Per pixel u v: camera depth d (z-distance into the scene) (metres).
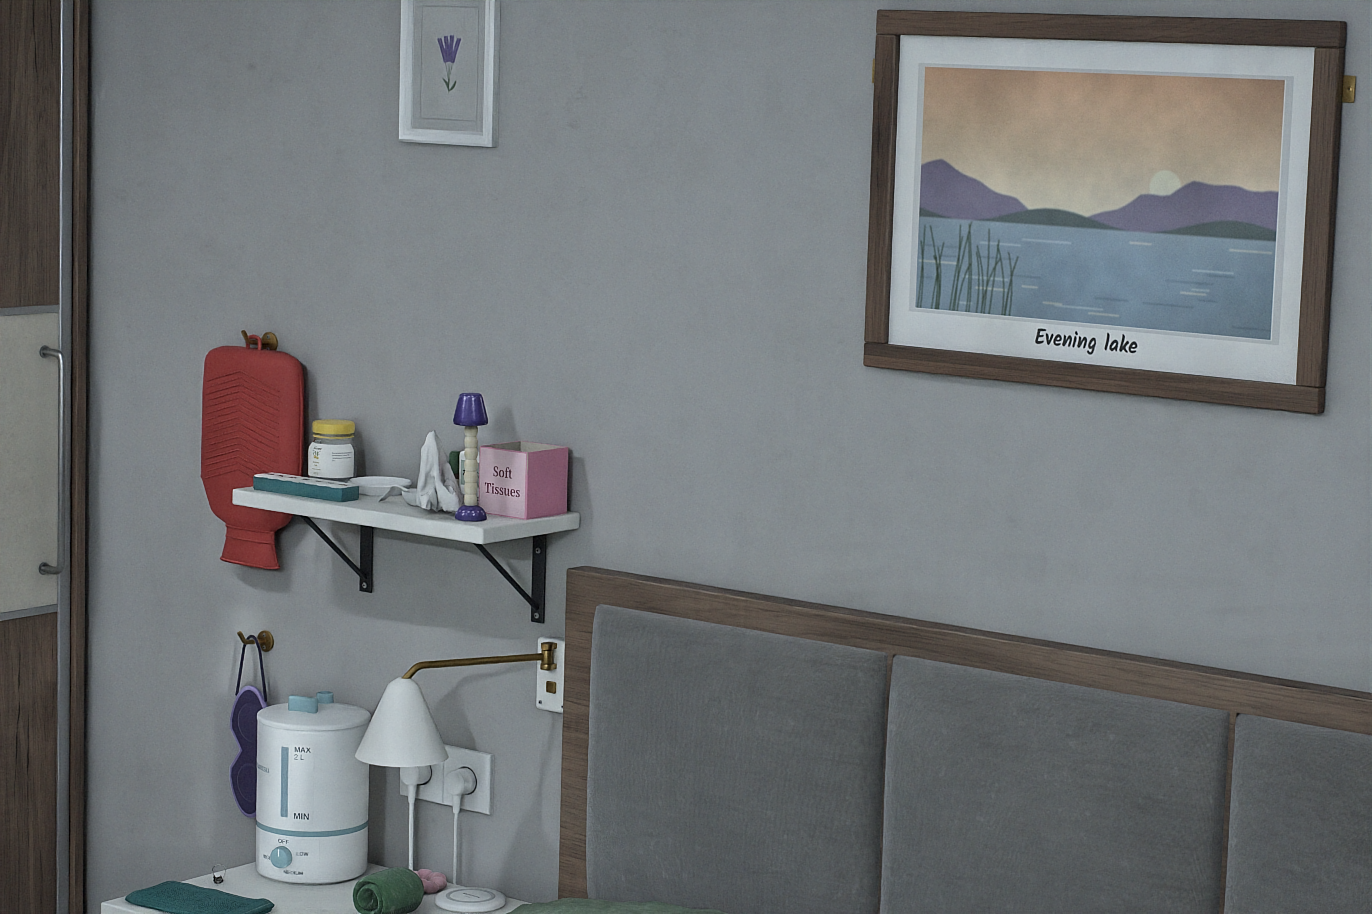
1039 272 3.784
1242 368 3.631
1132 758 3.692
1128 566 3.757
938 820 3.859
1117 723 3.704
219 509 4.610
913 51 3.865
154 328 4.737
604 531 4.241
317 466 4.418
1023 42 3.770
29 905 4.847
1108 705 3.716
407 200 4.405
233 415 4.565
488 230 4.320
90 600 4.876
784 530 4.060
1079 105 3.731
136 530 4.800
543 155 4.249
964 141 3.832
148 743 4.825
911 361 3.892
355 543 4.523
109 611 4.852
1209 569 3.691
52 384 4.774
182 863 4.802
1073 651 3.764
